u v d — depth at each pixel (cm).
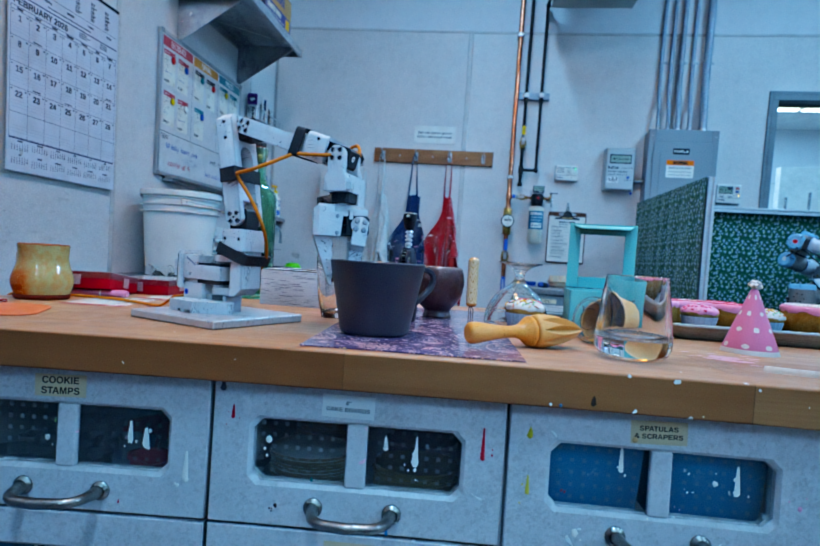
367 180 369.4
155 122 241.7
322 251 71.0
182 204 216.9
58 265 88.2
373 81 367.1
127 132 224.2
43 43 178.8
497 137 359.4
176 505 62.6
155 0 237.5
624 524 59.8
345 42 368.4
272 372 59.0
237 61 316.2
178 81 255.5
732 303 113.7
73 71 191.9
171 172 254.5
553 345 70.4
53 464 63.6
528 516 60.4
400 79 365.1
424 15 362.3
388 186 367.9
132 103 226.2
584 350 71.1
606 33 350.3
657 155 337.3
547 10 348.7
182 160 263.0
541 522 60.3
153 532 62.9
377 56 366.4
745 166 344.0
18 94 170.6
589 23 351.5
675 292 254.0
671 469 59.6
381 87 366.6
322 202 77.5
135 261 234.7
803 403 56.0
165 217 217.4
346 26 368.0
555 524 60.2
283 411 61.6
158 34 240.4
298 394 61.4
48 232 187.3
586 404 57.2
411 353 60.3
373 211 369.5
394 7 364.3
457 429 60.5
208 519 64.0
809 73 338.8
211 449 63.4
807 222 319.0
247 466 62.0
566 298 90.4
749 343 77.3
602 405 57.1
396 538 61.5
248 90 332.8
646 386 56.8
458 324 89.0
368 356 58.3
